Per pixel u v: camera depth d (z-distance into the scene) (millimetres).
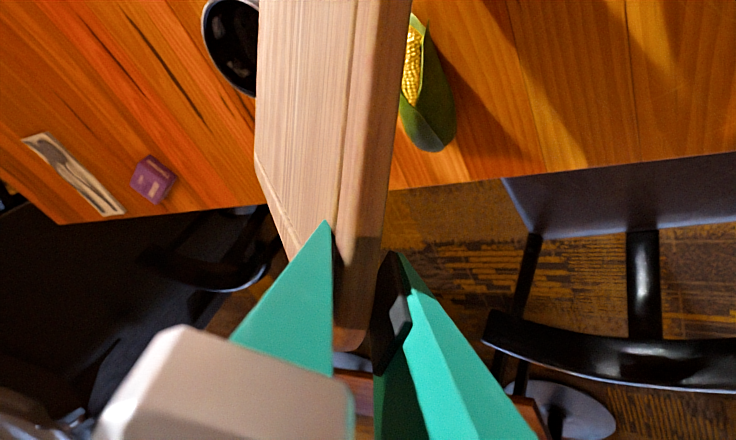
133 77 714
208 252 1715
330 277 76
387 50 81
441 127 491
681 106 435
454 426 58
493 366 1678
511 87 484
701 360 690
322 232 98
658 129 456
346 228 91
